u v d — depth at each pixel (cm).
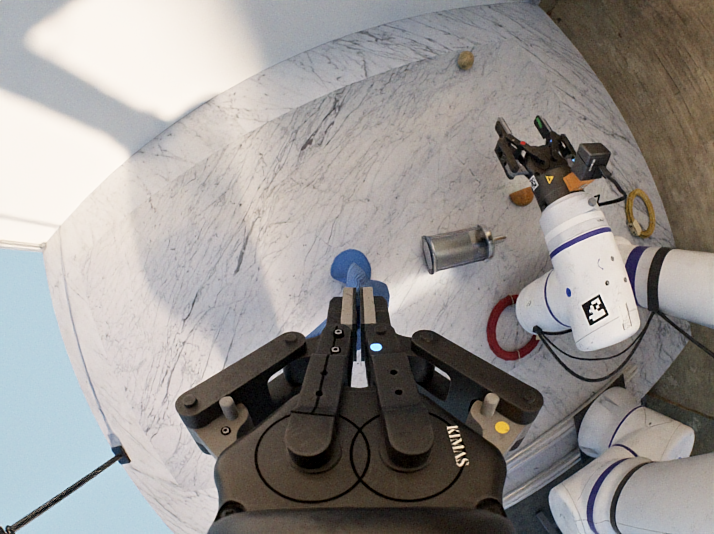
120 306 61.6
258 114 62.4
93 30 25.3
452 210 60.4
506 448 7.4
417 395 8.4
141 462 60.1
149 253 61.8
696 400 76.9
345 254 60.3
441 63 61.7
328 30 58.3
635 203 59.2
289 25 51.7
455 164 60.7
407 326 59.8
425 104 61.4
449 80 61.5
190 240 61.6
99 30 26.3
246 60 56.6
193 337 60.8
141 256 61.9
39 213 51.8
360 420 8.3
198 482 59.5
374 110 61.6
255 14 44.3
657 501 14.4
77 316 62.1
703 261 19.6
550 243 34.6
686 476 12.4
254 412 10.1
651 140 77.4
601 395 53.5
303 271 60.7
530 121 60.7
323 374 9.6
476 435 7.5
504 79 61.2
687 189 67.8
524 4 62.3
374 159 61.2
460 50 61.8
